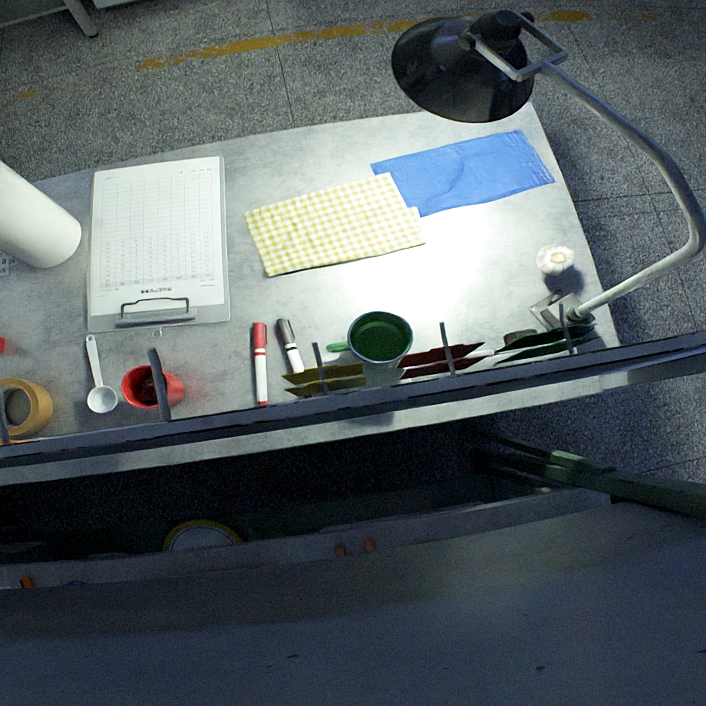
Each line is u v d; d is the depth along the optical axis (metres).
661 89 1.849
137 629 0.460
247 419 0.369
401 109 1.820
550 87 1.841
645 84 1.851
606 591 0.385
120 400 0.918
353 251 0.947
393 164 0.979
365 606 0.462
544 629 0.340
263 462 1.650
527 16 0.511
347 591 0.518
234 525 1.429
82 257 0.954
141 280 0.943
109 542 1.418
